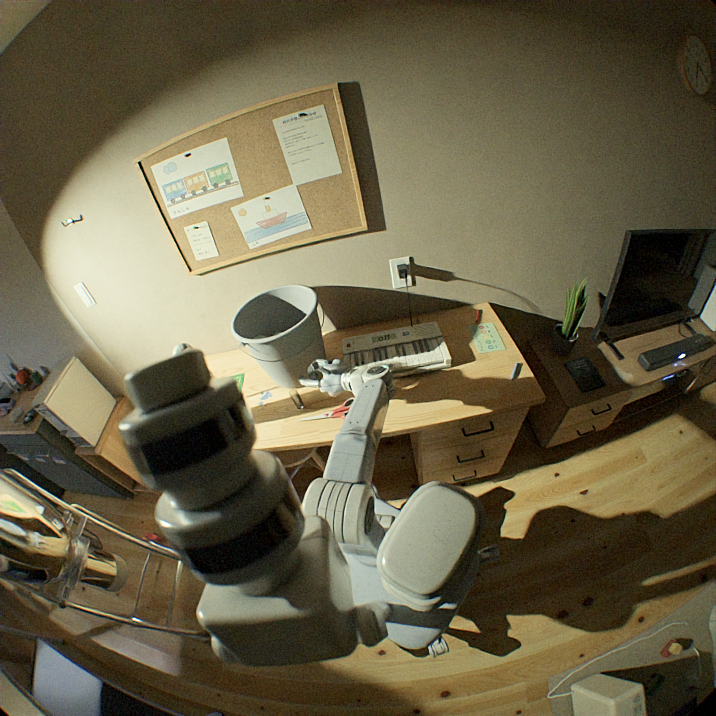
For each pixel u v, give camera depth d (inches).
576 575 32.74
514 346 37.22
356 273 41.09
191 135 26.38
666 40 12.54
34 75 15.09
